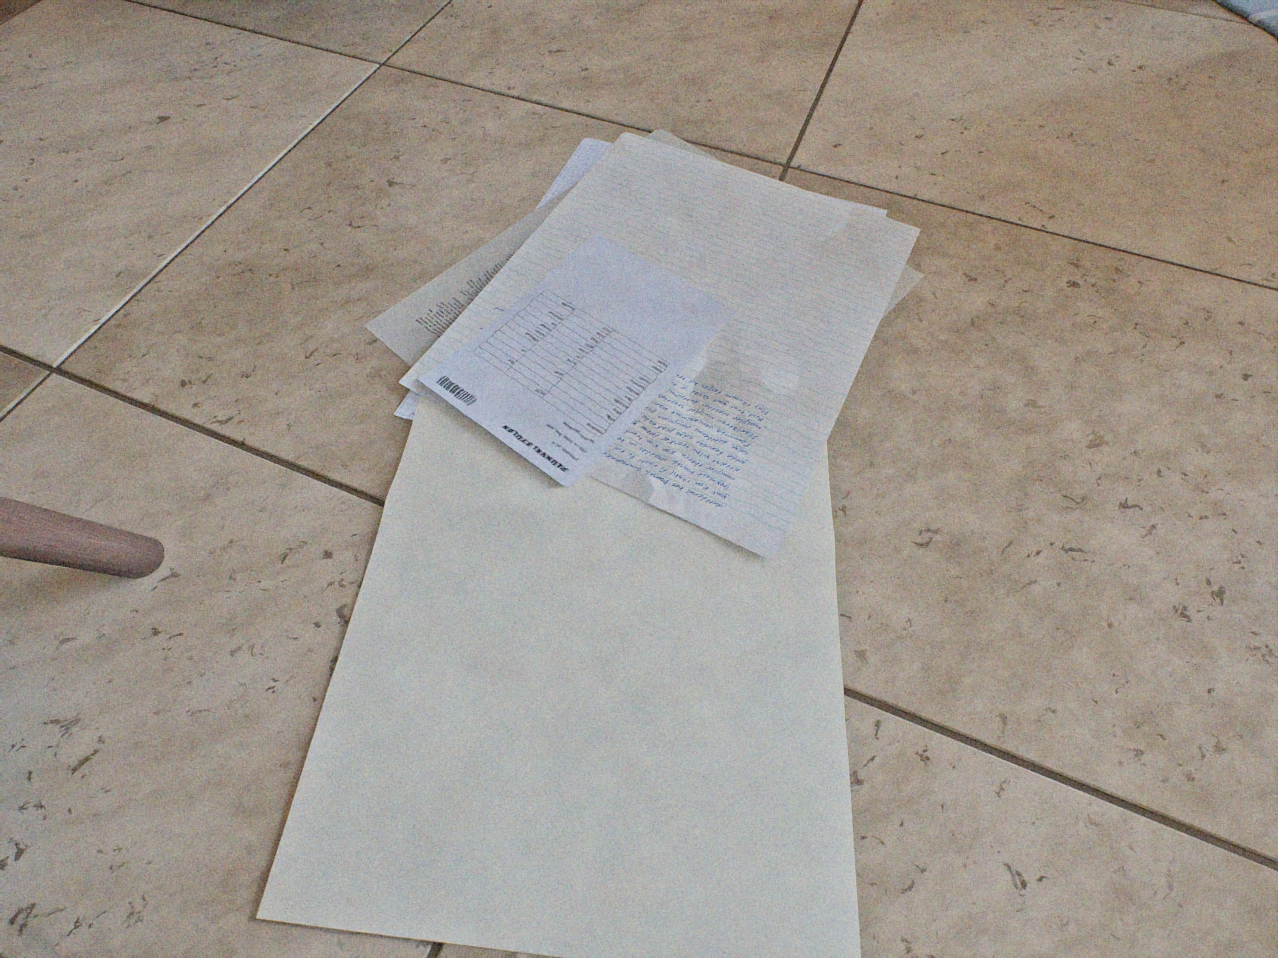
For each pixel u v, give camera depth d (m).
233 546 0.392
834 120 0.607
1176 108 0.616
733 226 0.530
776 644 0.361
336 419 0.438
